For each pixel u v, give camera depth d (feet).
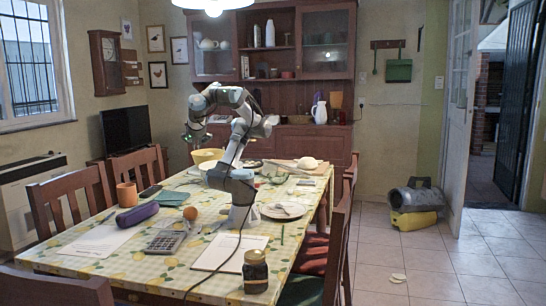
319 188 5.773
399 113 11.346
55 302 2.343
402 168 11.693
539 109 10.144
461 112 9.087
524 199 10.790
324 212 7.277
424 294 6.983
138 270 3.442
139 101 13.554
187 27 11.754
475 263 8.018
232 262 3.498
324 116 10.712
